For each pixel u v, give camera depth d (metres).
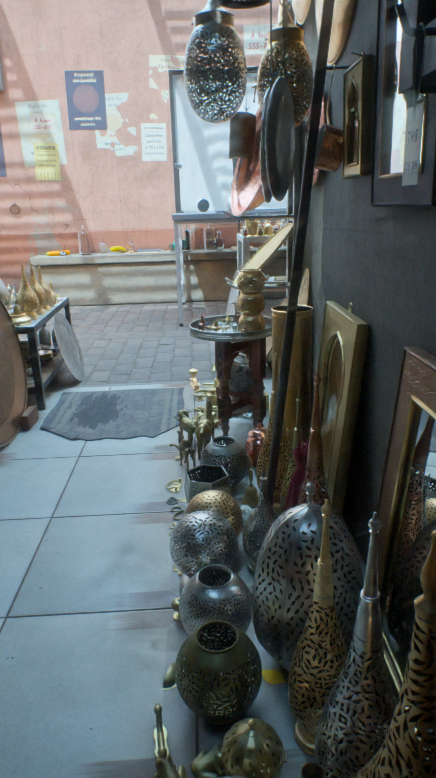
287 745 0.890
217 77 1.359
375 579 0.659
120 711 0.959
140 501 1.640
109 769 0.861
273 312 1.602
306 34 1.736
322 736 0.728
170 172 4.896
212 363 3.043
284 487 1.425
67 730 0.928
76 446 2.033
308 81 1.366
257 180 2.105
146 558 1.374
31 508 1.620
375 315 1.179
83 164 4.845
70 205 4.942
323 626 0.813
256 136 2.094
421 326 0.938
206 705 0.950
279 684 1.003
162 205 4.977
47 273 4.850
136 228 5.027
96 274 4.871
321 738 0.730
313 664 0.820
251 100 4.443
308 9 1.542
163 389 2.619
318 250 1.697
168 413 2.315
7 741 0.912
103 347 3.478
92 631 1.143
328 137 1.289
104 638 1.123
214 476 1.573
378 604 0.670
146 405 2.416
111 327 4.034
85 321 4.270
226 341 1.841
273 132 0.779
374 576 0.657
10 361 2.236
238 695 0.869
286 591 0.919
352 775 0.693
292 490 1.289
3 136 4.749
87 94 4.679
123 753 0.885
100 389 2.662
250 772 0.749
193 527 1.175
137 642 1.110
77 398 2.532
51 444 2.057
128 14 4.517
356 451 1.370
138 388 2.659
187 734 0.914
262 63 1.419
